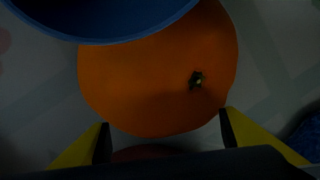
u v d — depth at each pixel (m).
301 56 0.343
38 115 0.310
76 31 0.207
